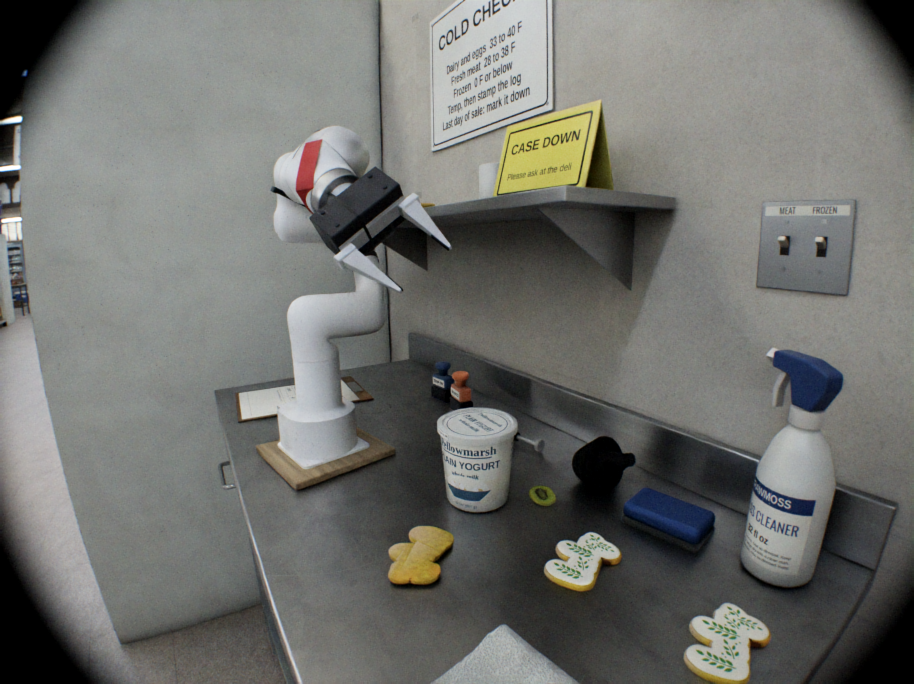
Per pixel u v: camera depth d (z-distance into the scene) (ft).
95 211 3.715
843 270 1.627
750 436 2.042
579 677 1.249
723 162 1.998
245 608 5.052
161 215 4.035
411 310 4.997
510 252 3.405
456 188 3.933
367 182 1.878
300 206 2.661
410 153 4.585
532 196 1.959
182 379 4.365
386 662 1.311
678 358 2.330
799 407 1.516
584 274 2.811
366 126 4.990
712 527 1.908
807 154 1.689
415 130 4.440
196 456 4.540
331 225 1.793
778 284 1.851
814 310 1.752
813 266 1.721
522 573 1.714
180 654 4.301
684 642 1.347
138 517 4.283
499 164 2.658
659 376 2.441
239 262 4.502
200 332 4.398
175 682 3.937
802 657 1.217
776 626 1.362
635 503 1.997
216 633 4.651
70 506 6.863
